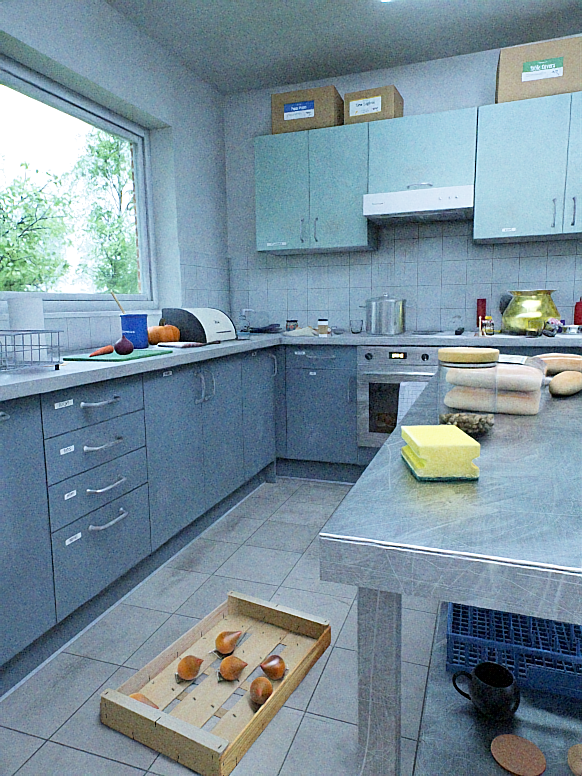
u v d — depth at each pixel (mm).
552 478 637
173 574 2285
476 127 3034
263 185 3492
